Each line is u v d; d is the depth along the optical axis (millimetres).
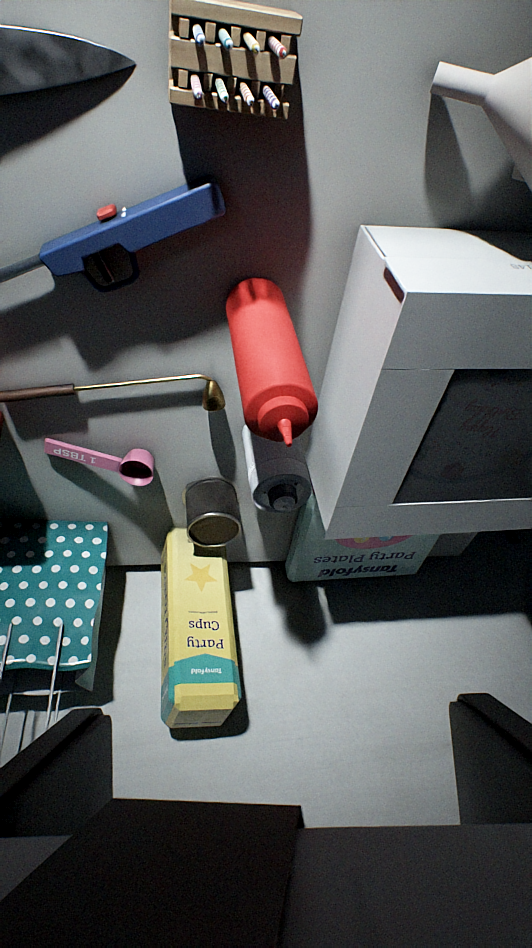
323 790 618
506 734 76
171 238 412
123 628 725
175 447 591
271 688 695
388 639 771
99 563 633
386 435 434
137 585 775
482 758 80
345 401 473
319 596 806
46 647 556
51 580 602
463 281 350
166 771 609
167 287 443
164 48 323
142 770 606
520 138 334
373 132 372
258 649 731
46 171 366
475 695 93
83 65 322
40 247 405
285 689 697
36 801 68
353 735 667
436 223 429
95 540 654
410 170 395
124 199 386
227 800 597
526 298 348
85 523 670
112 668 684
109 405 533
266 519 720
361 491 489
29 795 66
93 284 419
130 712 649
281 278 449
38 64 318
